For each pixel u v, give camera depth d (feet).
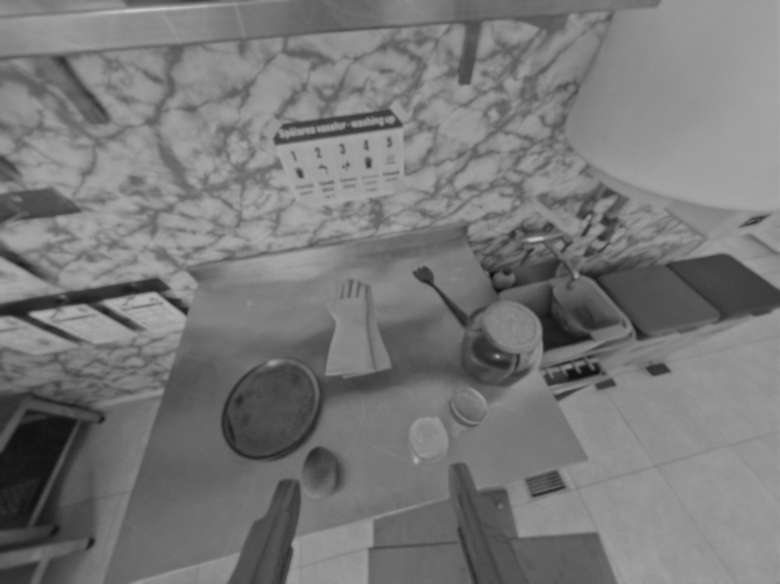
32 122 1.546
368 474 1.671
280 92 1.674
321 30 0.790
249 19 0.743
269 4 0.729
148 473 1.708
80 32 0.700
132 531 1.538
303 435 1.755
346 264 2.783
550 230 3.254
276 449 1.735
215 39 0.760
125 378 4.017
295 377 2.036
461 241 2.946
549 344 3.637
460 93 1.889
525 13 0.855
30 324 2.772
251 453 1.720
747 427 4.319
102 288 2.570
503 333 1.607
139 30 0.718
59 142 1.644
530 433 1.784
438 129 2.056
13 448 4.094
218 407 1.944
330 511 1.567
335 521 1.539
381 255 2.849
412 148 2.132
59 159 1.711
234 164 1.952
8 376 3.388
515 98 1.992
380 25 0.808
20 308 2.557
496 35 1.671
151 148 1.767
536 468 1.665
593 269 4.341
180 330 3.371
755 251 6.662
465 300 2.460
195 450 1.780
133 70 1.464
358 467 1.695
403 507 1.568
